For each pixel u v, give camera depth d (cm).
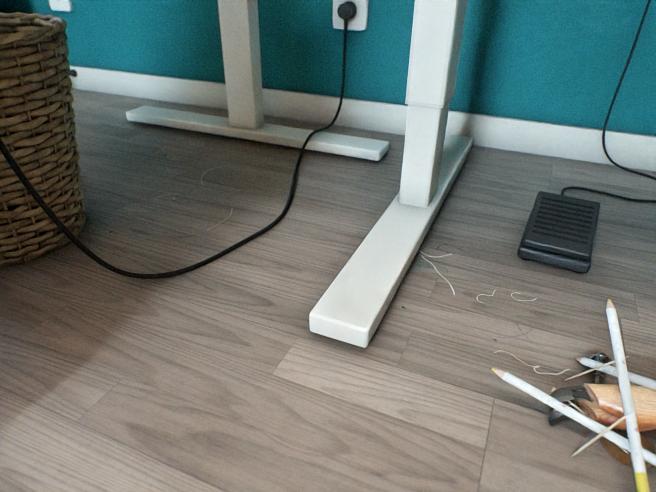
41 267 66.7
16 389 48.0
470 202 85.8
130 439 43.3
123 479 40.0
